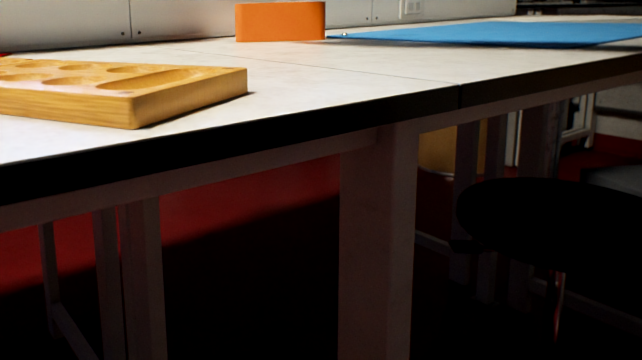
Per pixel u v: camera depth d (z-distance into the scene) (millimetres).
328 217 2436
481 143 2874
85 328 1656
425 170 3026
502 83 433
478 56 575
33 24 813
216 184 2919
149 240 882
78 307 1772
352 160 460
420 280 1875
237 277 1933
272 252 2116
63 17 835
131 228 920
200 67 401
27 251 2189
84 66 447
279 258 2065
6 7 789
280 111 325
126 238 988
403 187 433
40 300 1821
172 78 390
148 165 273
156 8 916
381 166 434
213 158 293
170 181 335
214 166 351
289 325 1640
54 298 1542
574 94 595
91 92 302
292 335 1591
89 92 302
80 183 255
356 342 486
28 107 327
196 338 1590
